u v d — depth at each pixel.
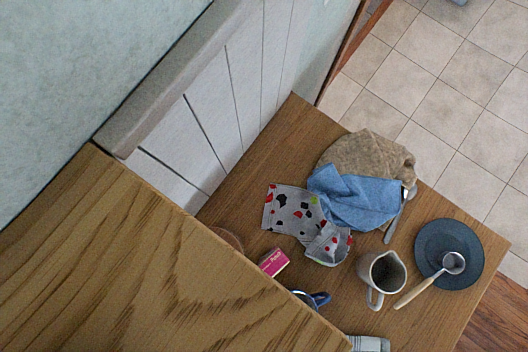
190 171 0.446
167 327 0.203
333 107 1.712
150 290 0.206
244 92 0.430
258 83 0.461
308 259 0.671
